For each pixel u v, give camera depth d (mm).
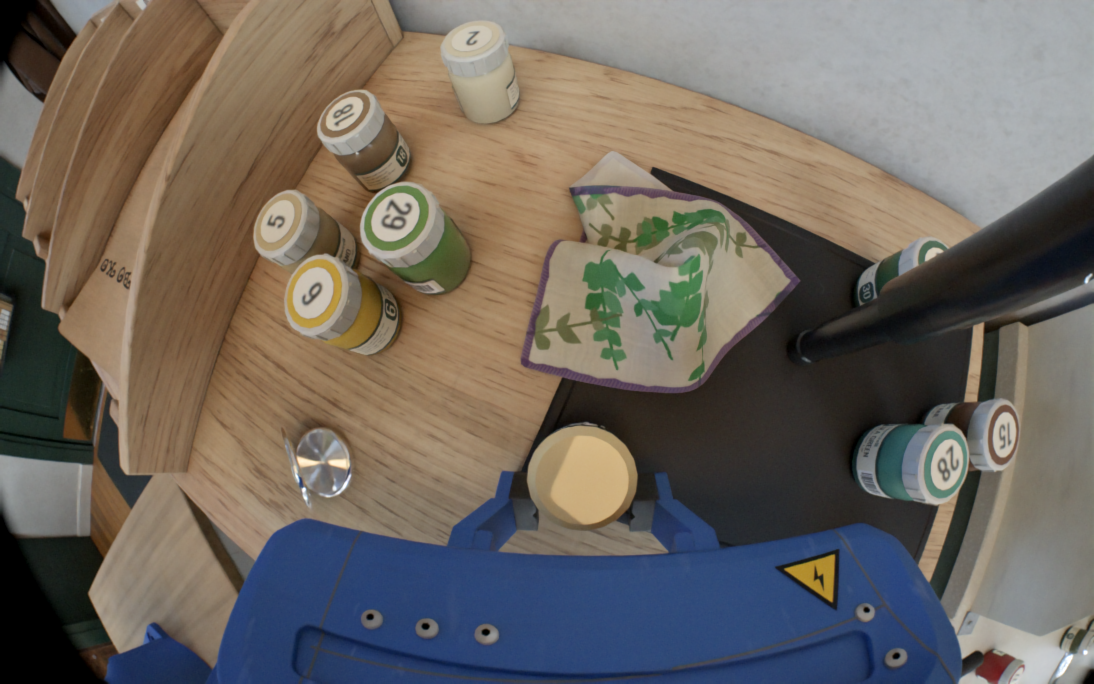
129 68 173
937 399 175
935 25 129
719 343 184
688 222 195
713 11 189
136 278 120
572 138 221
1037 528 169
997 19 103
